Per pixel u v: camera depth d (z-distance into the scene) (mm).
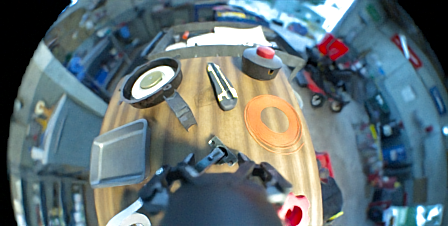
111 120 168
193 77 216
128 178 151
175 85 184
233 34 341
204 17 1242
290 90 246
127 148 162
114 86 1041
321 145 1250
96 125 513
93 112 449
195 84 212
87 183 714
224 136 195
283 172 196
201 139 188
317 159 722
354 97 746
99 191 134
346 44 1278
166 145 178
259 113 212
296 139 214
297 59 305
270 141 202
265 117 214
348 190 1197
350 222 1102
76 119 275
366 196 1226
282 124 217
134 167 158
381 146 1625
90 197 692
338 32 1017
